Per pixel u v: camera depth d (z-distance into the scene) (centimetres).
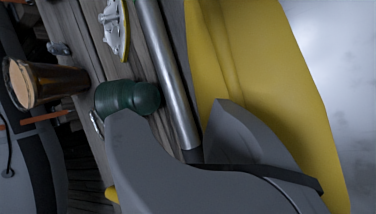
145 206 6.2
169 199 6.5
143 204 6.3
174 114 24.2
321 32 22.0
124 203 8.1
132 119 10.6
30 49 188.7
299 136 16.7
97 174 181.2
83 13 34.3
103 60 33.7
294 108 16.3
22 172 106.3
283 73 16.2
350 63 21.4
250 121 11.4
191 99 25.9
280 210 6.8
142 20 23.1
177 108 23.9
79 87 35.4
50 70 30.6
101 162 43.4
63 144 204.8
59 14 37.2
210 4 17.9
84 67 37.3
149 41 23.3
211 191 7.0
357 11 20.0
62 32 38.3
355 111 22.2
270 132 10.5
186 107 24.2
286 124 17.1
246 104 19.1
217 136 13.9
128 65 30.7
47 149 118.2
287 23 15.4
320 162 16.3
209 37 19.7
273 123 17.8
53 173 119.2
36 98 28.6
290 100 16.4
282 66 16.1
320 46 22.4
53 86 30.6
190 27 21.3
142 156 7.9
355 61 21.1
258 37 16.5
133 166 7.5
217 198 6.8
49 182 116.5
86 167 189.7
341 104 22.7
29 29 137.9
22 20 125.6
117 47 29.9
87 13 32.7
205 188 7.0
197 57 21.9
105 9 29.0
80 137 180.2
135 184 6.8
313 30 22.4
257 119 11.7
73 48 37.7
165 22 25.0
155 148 8.4
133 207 6.7
